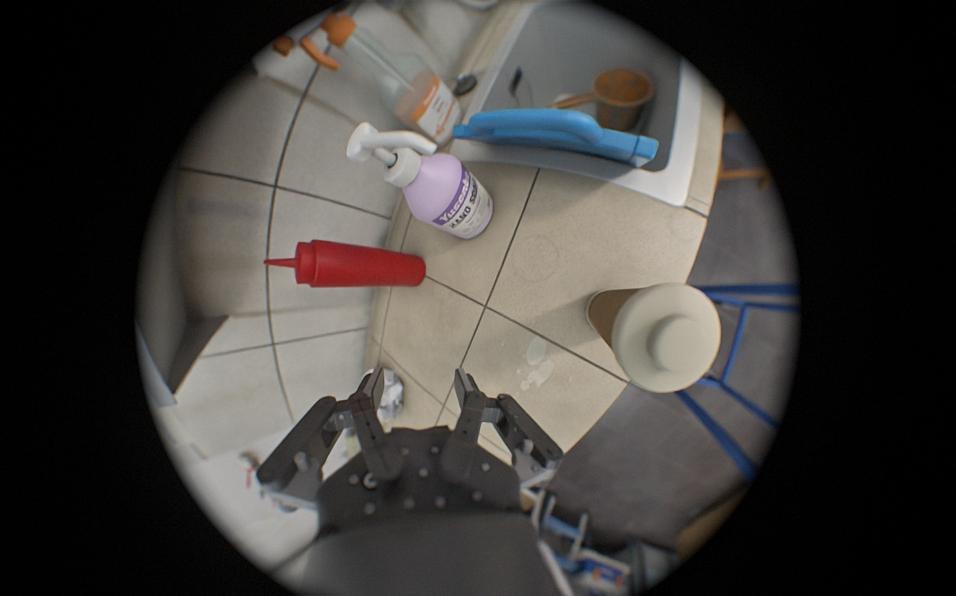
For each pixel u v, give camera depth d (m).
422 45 0.144
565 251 0.177
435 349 0.287
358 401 0.089
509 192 0.200
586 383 0.176
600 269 0.161
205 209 0.085
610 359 0.162
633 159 0.096
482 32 0.163
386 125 0.204
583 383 0.178
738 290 0.215
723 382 0.379
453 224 0.180
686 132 0.082
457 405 0.276
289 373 0.253
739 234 0.380
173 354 0.062
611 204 0.145
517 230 0.201
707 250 0.496
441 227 0.185
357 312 0.343
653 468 0.650
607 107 0.214
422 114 0.174
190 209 0.071
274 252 0.175
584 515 0.819
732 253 0.418
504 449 0.239
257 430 0.209
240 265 0.142
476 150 0.212
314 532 0.464
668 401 0.640
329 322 0.296
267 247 0.165
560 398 0.193
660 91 0.124
